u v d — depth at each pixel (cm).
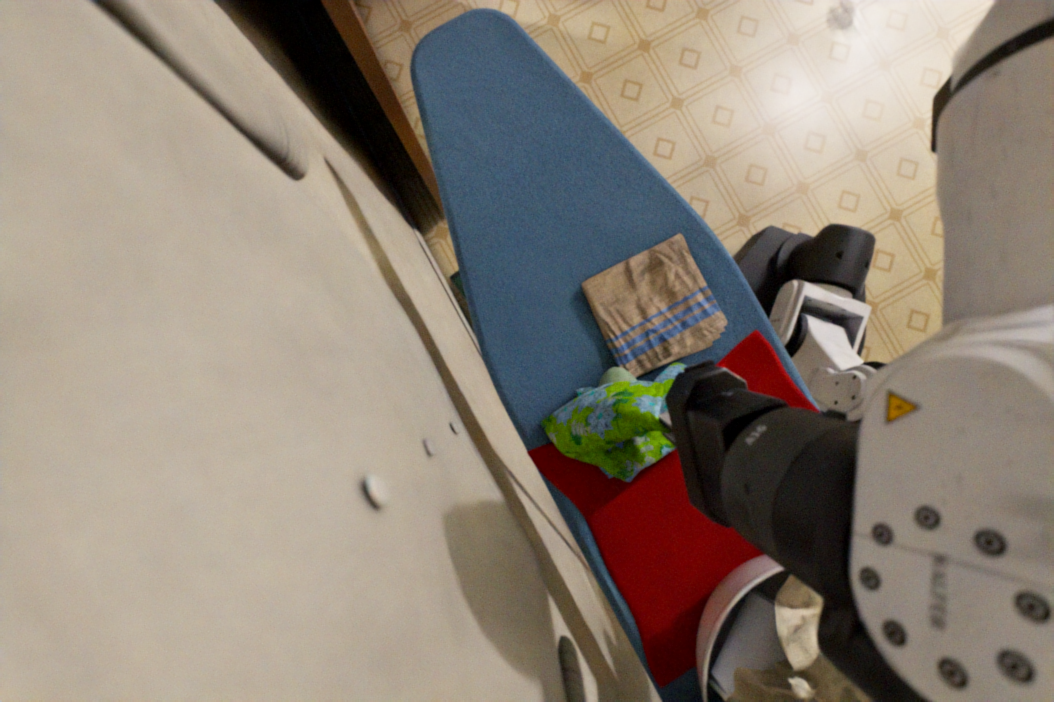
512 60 55.4
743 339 53.9
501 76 55.3
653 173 54.8
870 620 14.3
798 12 143.5
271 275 15.0
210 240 12.4
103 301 8.3
